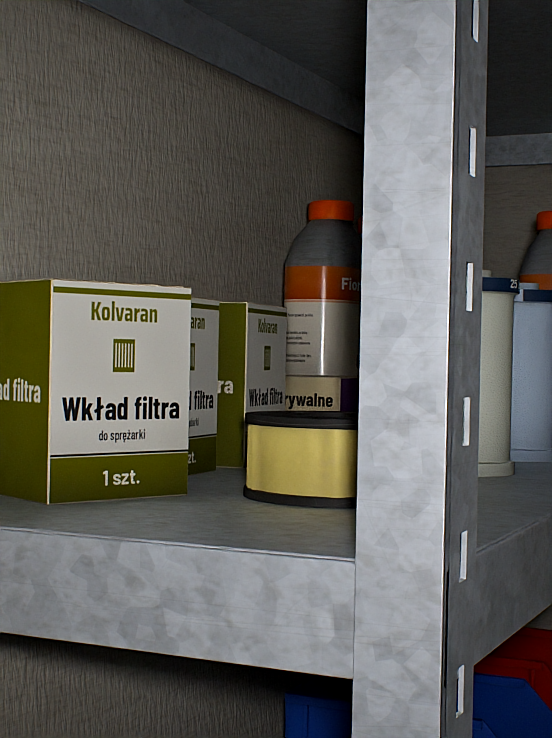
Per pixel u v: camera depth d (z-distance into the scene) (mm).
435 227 452
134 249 949
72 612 519
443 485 451
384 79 460
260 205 1149
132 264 947
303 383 933
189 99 1022
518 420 938
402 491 457
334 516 591
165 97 987
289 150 1206
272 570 481
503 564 530
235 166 1101
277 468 640
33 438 620
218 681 1094
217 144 1069
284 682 1224
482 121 477
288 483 636
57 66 852
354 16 1023
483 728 1013
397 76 458
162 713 1005
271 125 1167
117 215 926
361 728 464
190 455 772
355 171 1366
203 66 1043
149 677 985
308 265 1037
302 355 1039
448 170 450
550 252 1082
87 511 591
